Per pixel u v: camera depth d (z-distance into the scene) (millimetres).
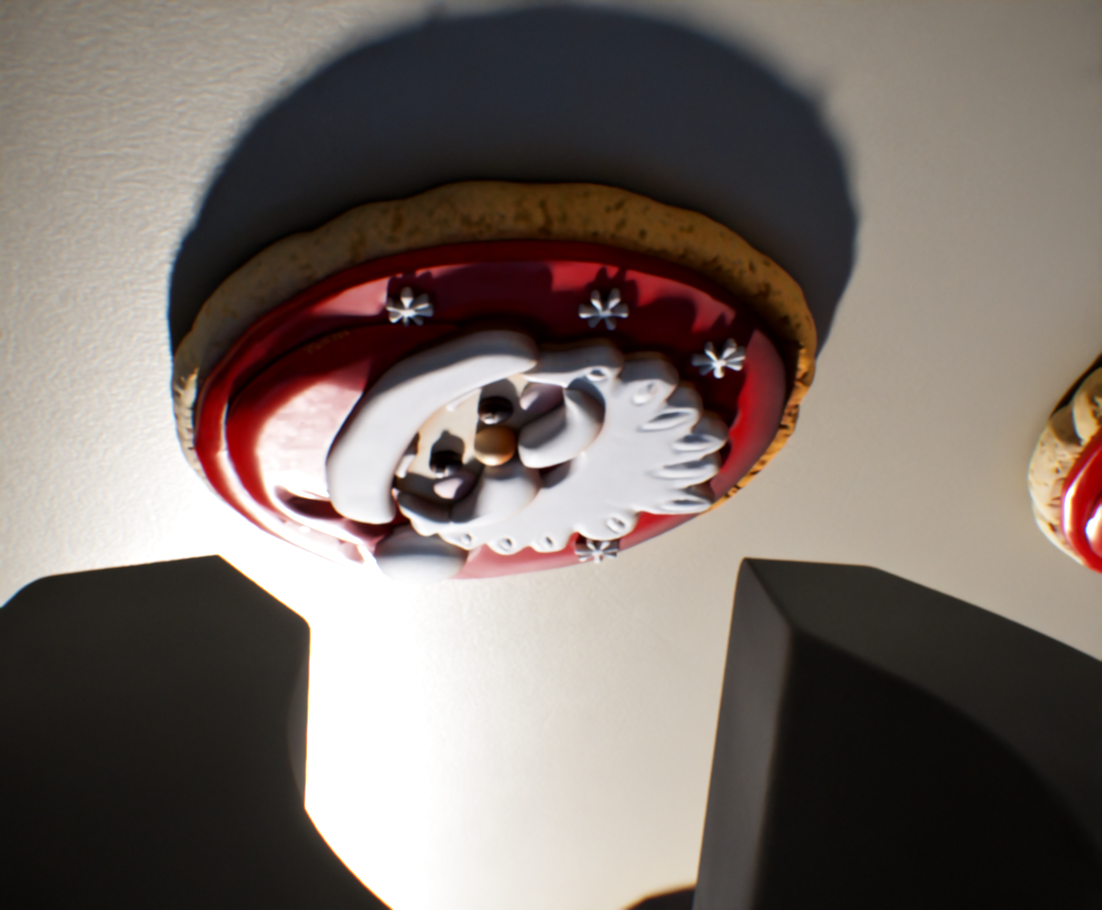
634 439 247
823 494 298
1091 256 245
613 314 225
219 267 230
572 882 475
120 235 223
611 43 201
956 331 258
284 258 222
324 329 225
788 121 215
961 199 231
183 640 108
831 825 115
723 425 250
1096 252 244
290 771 87
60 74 198
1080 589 340
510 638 337
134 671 101
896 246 239
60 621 113
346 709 360
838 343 258
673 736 388
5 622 113
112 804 82
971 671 109
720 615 336
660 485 259
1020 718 100
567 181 221
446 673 349
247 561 301
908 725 106
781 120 215
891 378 268
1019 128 220
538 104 208
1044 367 269
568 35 199
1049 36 206
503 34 198
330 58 199
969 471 295
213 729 91
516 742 384
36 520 283
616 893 487
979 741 98
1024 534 317
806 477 292
